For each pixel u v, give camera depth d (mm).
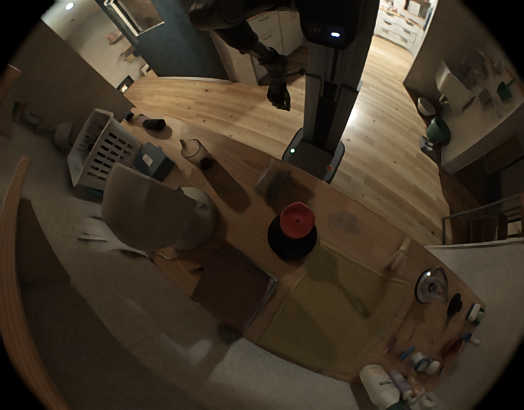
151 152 523
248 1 152
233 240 467
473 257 423
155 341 226
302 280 409
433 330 273
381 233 396
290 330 386
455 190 1002
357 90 518
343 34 228
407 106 1275
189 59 1472
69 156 489
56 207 269
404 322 319
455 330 228
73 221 312
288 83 1581
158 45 1253
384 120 1300
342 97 603
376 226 403
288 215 148
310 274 408
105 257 332
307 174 466
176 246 460
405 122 1250
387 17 1000
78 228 307
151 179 243
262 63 382
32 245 85
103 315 186
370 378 246
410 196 1130
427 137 1168
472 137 555
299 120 1452
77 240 278
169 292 416
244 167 504
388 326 331
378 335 327
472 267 403
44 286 103
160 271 485
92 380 59
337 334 358
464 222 915
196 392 160
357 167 1272
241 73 1531
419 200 1103
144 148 538
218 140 544
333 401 215
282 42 1366
